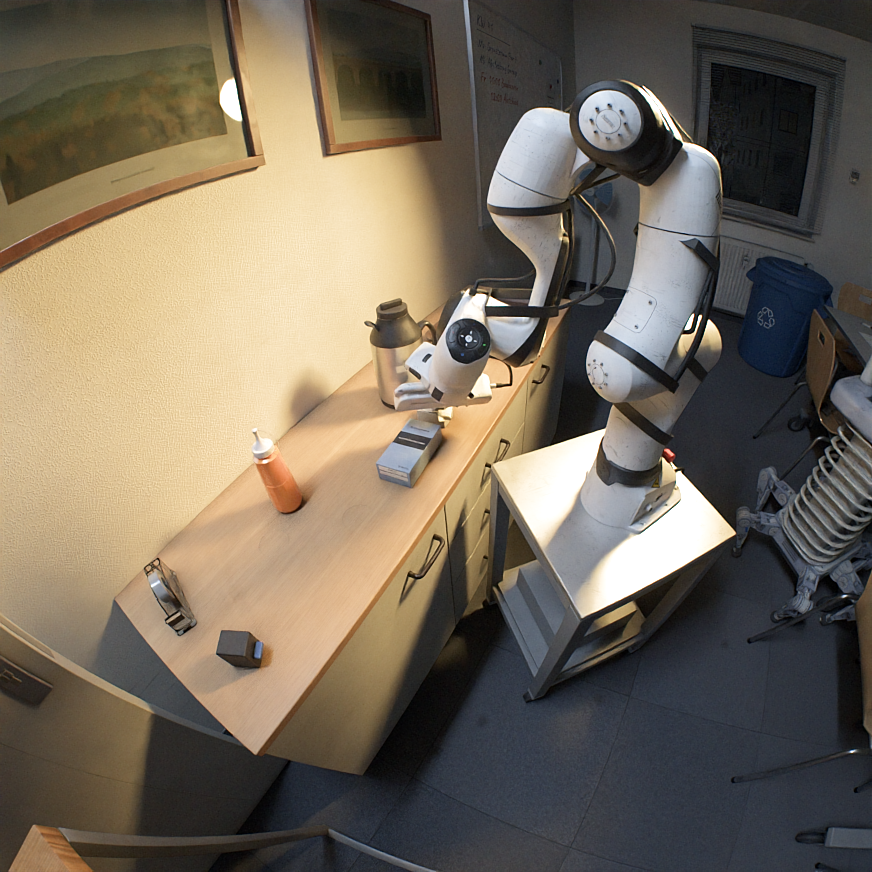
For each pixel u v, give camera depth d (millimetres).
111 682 604
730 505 1490
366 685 694
